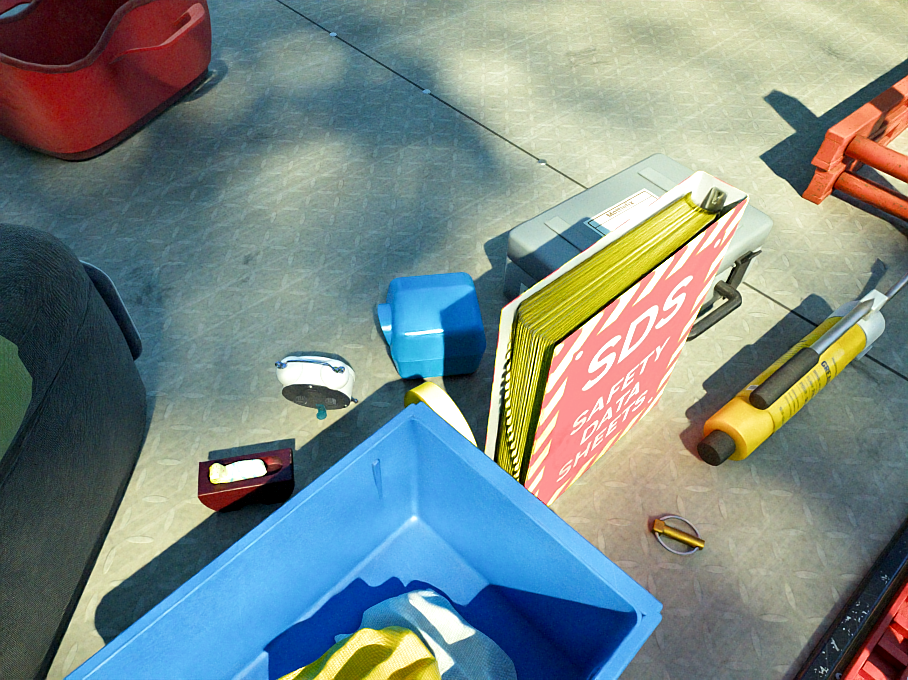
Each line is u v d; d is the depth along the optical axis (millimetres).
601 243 550
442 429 589
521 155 1158
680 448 781
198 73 1241
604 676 462
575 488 744
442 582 668
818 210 1076
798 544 709
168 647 507
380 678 528
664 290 566
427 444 605
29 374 543
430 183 1100
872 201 1049
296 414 799
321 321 897
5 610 526
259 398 813
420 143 1174
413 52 1387
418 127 1207
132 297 917
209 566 505
